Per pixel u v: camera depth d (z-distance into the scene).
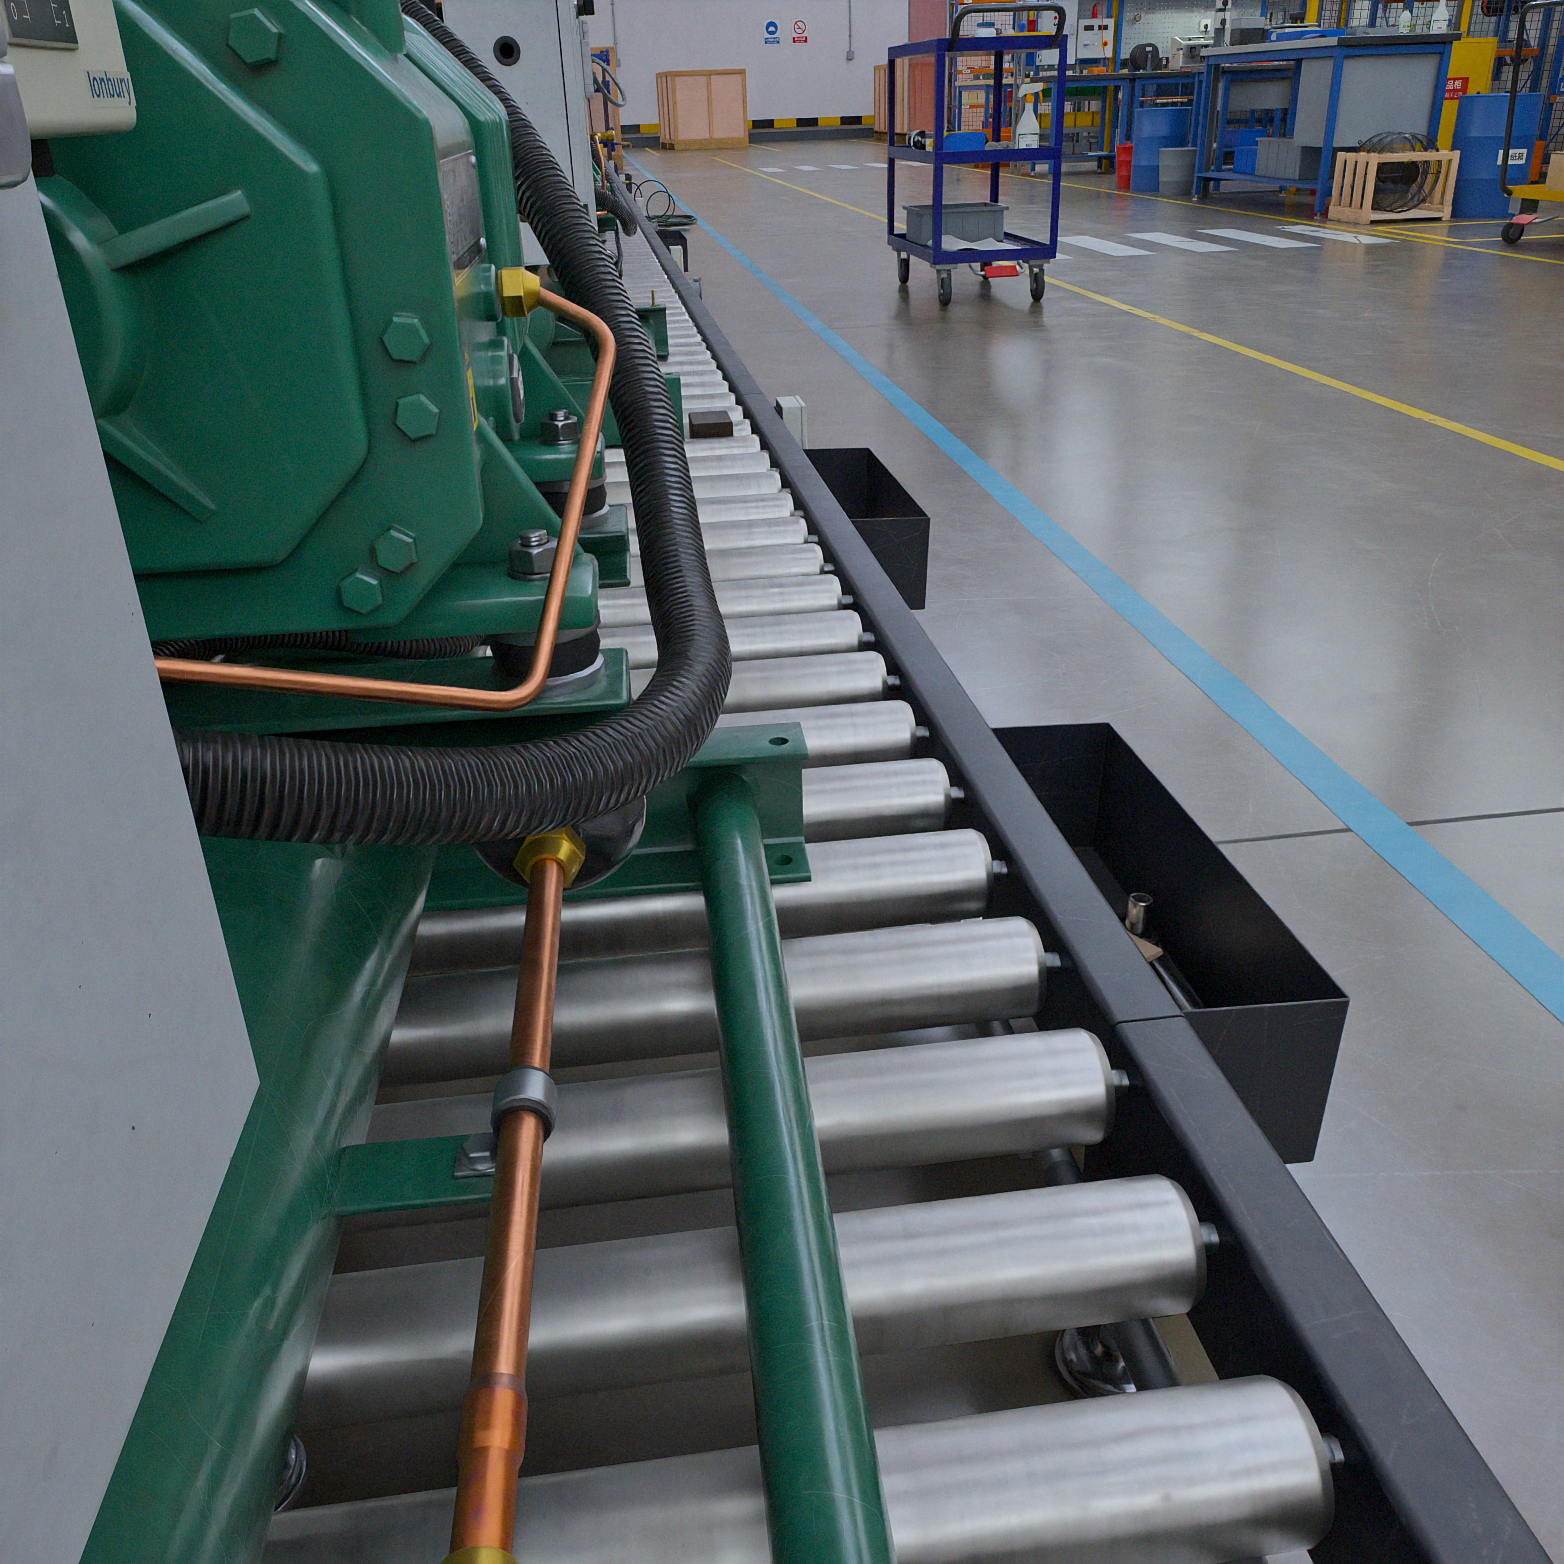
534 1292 0.573
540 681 0.424
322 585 0.419
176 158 0.355
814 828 0.988
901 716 1.098
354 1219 0.662
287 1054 0.397
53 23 0.271
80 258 0.347
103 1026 0.245
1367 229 7.134
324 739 0.508
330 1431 0.831
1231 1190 0.623
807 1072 0.694
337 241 0.372
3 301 0.226
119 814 0.258
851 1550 0.399
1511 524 2.412
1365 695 1.767
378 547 0.410
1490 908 1.307
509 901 0.846
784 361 4.149
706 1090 0.685
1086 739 1.219
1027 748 1.215
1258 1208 0.612
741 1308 0.574
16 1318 0.207
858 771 1.001
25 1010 0.217
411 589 0.423
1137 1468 0.493
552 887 0.503
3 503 0.221
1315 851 1.415
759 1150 0.553
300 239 0.366
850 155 18.160
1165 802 1.098
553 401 0.668
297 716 0.469
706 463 1.891
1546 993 1.184
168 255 0.365
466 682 0.492
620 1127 0.672
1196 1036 0.725
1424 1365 0.848
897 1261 0.585
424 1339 0.562
